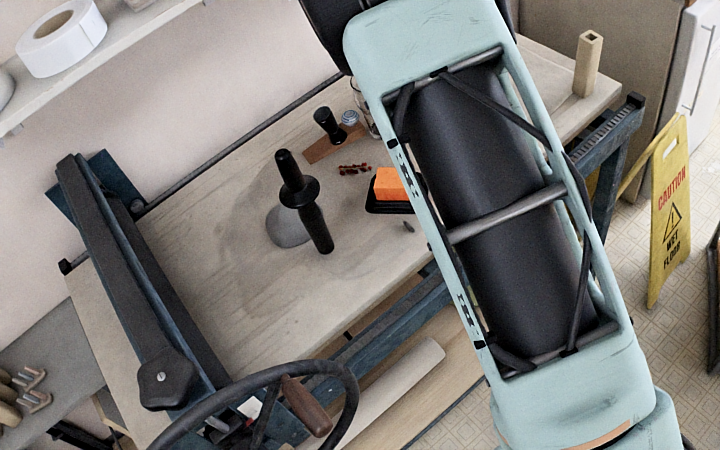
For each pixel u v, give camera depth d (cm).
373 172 110.5
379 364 151.8
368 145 115.7
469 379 143.3
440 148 27.1
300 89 139.4
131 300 76.3
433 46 25.3
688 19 125.4
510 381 26.2
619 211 189.9
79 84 100.9
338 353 90.9
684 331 156.9
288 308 95.0
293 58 132.2
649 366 153.4
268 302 96.7
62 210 110.6
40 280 119.3
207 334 95.2
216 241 108.4
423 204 26.2
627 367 25.1
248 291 99.1
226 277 102.2
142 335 72.1
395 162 26.7
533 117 26.2
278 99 136.7
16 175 101.9
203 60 116.7
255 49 123.7
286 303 95.8
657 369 152.2
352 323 94.1
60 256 119.8
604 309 28.0
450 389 142.8
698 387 145.1
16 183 102.8
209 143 130.8
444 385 143.8
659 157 130.5
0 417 101.0
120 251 84.0
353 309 92.1
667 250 156.0
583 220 25.2
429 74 26.0
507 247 26.6
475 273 28.2
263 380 62.6
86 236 87.3
